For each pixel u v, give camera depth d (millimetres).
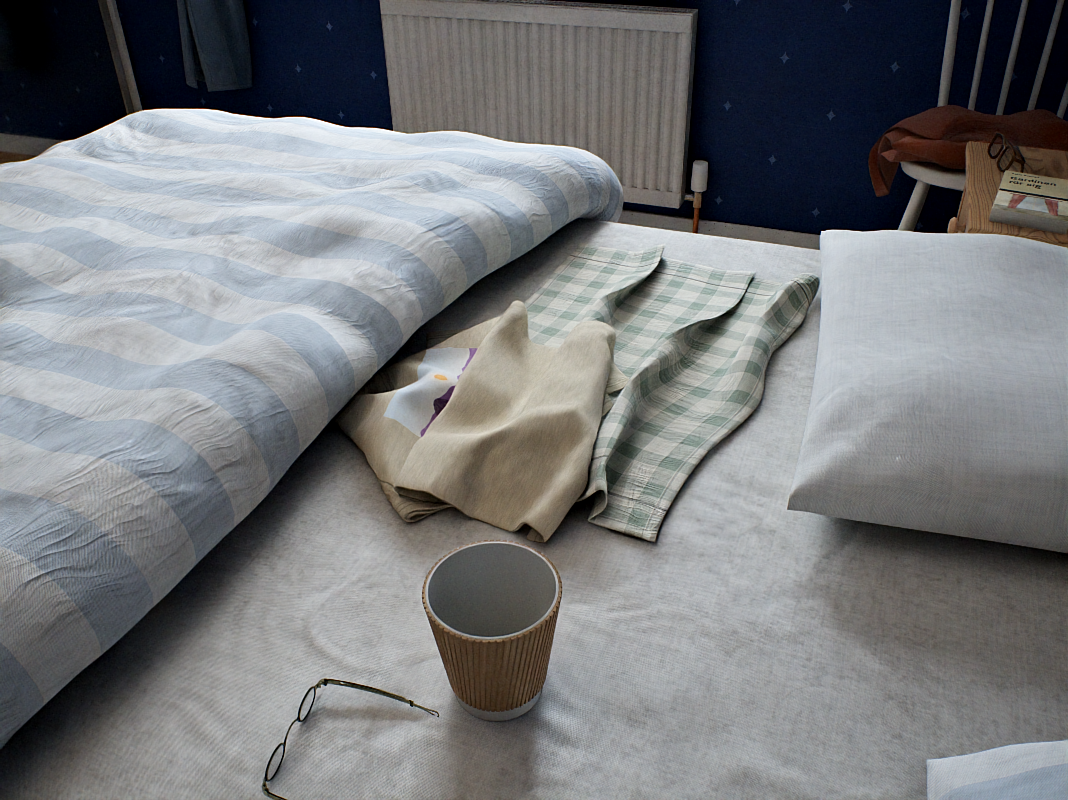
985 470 812
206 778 683
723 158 2510
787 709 721
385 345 1052
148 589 748
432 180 1295
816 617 798
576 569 854
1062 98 2012
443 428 998
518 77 2511
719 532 891
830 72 2291
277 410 886
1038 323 973
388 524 910
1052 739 691
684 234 1446
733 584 835
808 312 1237
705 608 812
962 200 1728
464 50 2522
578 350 1065
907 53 2203
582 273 1334
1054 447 812
